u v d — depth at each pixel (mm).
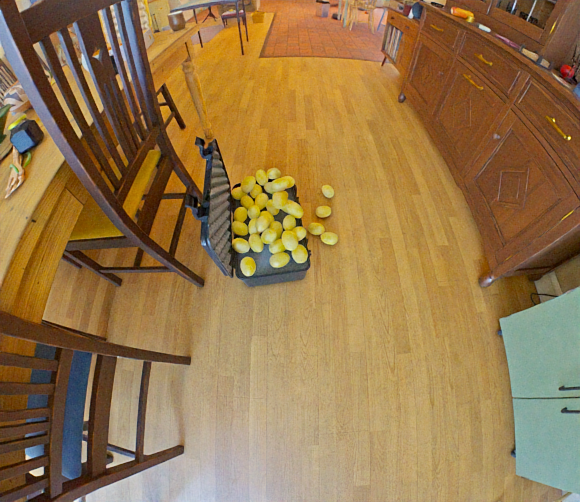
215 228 742
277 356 898
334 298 1011
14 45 142
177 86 2049
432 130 1373
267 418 780
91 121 451
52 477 216
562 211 541
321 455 707
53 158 390
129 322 948
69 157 348
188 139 1558
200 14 4629
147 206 706
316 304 1000
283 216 1059
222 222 881
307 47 2530
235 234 1004
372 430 746
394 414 771
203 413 781
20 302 307
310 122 1617
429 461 659
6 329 213
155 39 833
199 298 1012
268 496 623
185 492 610
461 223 1195
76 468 312
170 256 813
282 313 983
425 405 777
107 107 423
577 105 387
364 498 608
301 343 922
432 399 787
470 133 1016
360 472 665
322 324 959
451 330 921
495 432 675
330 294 1020
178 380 840
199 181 1347
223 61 2335
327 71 2105
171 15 772
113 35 351
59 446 267
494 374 805
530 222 701
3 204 332
